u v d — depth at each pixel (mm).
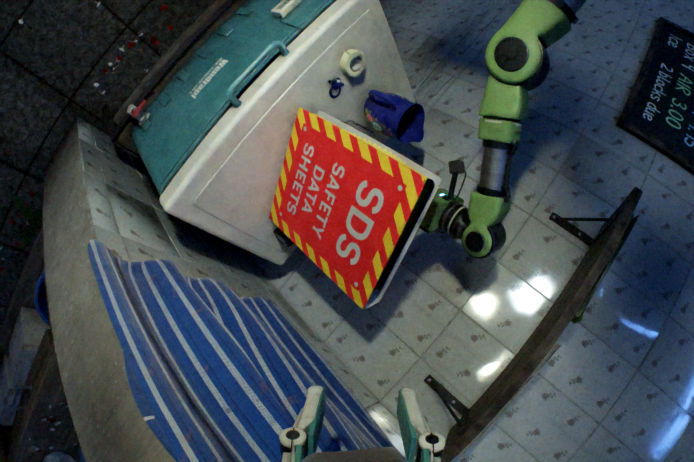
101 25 706
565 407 575
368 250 528
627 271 611
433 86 1017
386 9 1271
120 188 676
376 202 503
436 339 754
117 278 335
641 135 665
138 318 309
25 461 463
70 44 669
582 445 525
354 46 595
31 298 841
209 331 391
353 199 534
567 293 566
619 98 739
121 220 559
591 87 788
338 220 565
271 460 291
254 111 538
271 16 626
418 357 754
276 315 672
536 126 827
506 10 1014
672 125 634
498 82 438
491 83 445
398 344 785
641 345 542
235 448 288
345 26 553
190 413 244
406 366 757
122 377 312
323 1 558
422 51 1094
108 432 295
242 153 569
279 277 994
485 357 692
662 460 416
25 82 623
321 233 600
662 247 583
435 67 1043
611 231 491
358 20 561
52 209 611
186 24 897
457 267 793
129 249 499
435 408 694
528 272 717
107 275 322
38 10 538
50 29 597
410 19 1186
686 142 603
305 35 535
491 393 559
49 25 588
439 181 480
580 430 540
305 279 955
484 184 507
